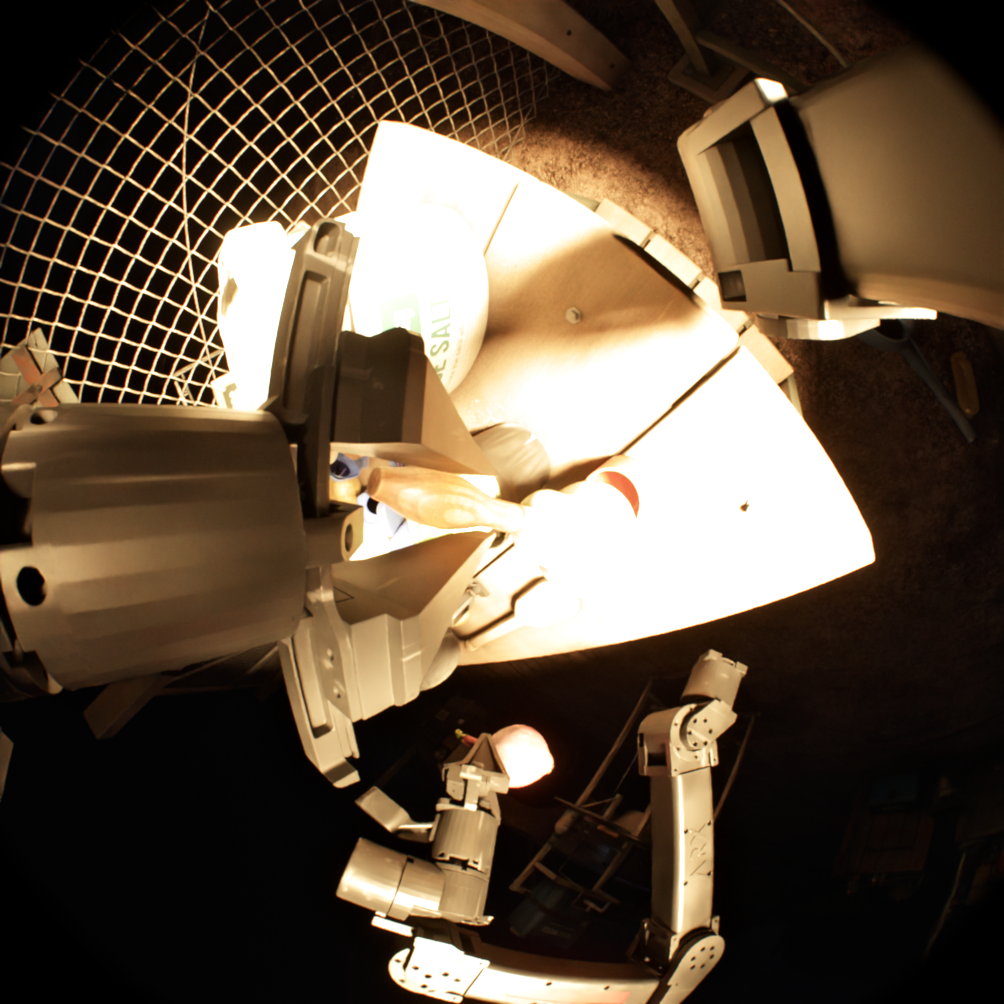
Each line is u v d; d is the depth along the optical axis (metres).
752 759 1.583
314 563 0.061
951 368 0.326
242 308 0.204
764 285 0.066
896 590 0.649
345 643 0.074
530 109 0.514
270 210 1.410
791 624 0.988
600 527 0.212
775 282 0.061
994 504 0.320
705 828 0.210
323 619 0.075
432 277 0.208
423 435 0.081
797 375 0.634
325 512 0.074
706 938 0.117
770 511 0.225
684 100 0.370
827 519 0.194
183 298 4.083
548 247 0.215
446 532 0.250
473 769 0.231
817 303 0.050
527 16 0.182
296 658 0.083
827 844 1.615
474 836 0.211
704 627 1.279
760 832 2.282
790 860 2.459
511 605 0.575
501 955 0.129
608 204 0.507
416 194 0.239
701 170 0.063
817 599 0.874
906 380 0.435
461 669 4.269
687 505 0.272
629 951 0.149
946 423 0.389
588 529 0.205
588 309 0.230
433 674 0.748
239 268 0.130
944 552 0.489
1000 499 0.300
